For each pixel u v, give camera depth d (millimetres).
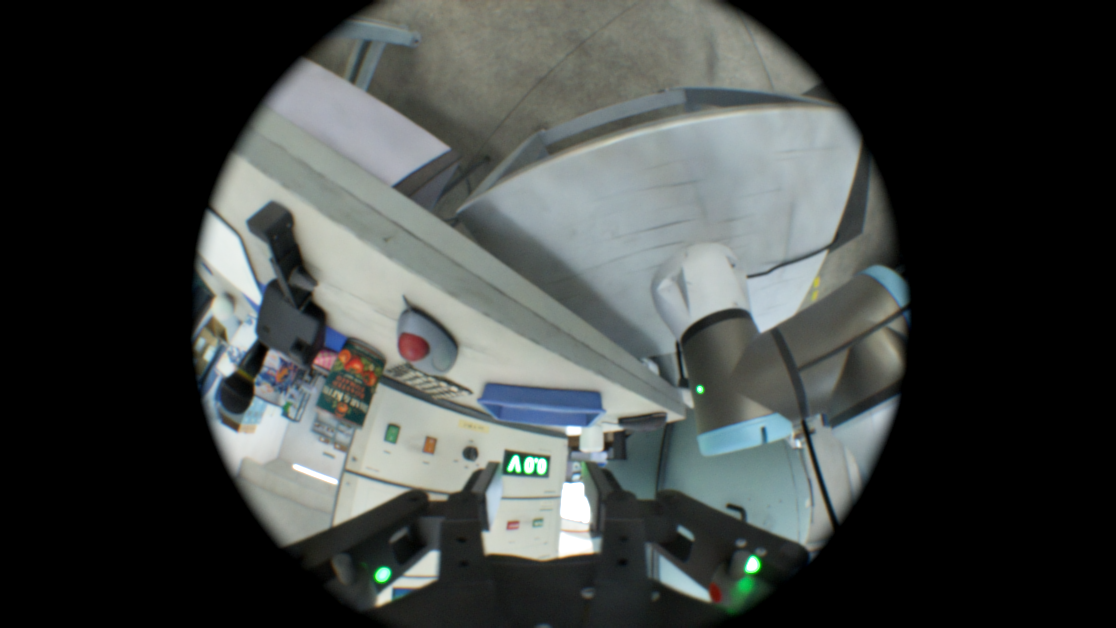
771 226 172
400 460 274
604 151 155
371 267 121
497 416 328
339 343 244
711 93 242
